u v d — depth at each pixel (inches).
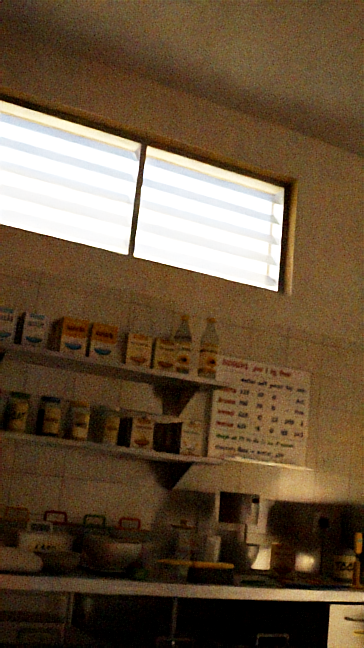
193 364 127.56
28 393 114.01
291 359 136.75
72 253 121.15
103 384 119.70
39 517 111.48
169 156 137.33
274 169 142.51
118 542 93.96
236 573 112.10
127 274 124.91
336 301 143.74
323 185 147.29
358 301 146.20
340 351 142.11
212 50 122.53
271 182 145.10
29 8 115.81
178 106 135.21
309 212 144.52
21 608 107.94
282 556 110.22
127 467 119.09
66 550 95.70
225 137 138.68
